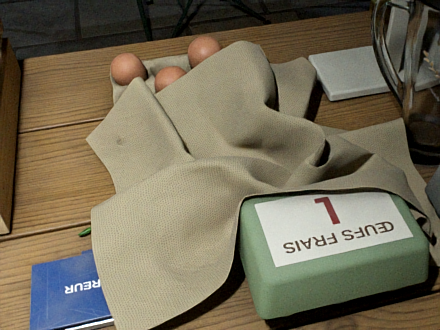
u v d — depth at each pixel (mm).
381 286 439
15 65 683
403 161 580
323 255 418
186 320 463
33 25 2502
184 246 500
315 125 519
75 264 482
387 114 655
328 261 414
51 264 482
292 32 784
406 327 458
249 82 552
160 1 2656
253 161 520
